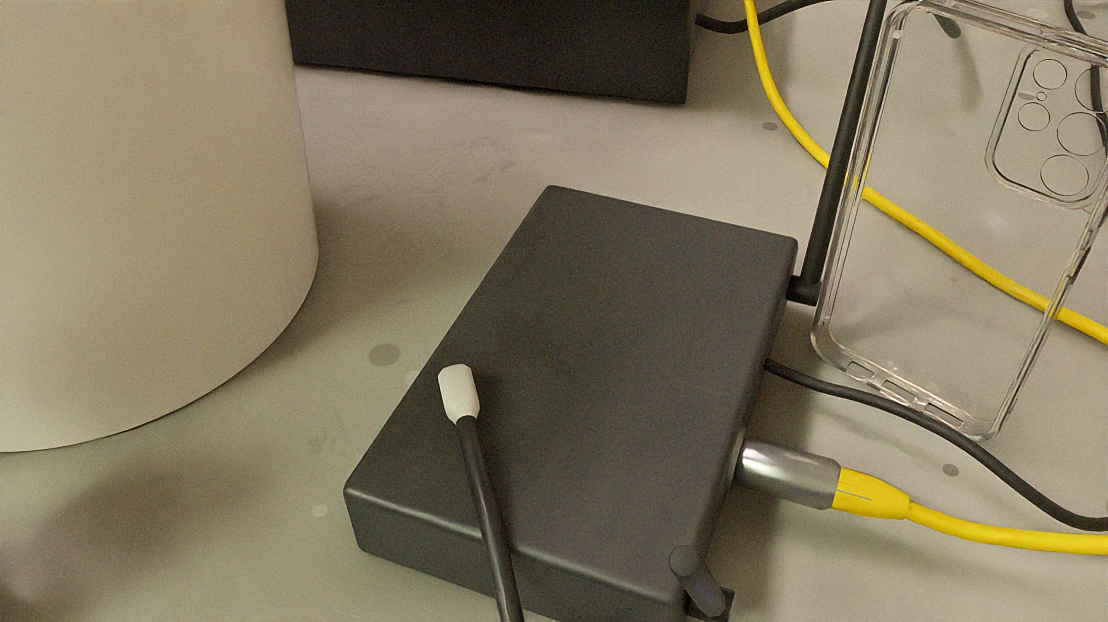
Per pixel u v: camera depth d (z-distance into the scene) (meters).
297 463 0.378
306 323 0.437
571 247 0.408
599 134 0.548
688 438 0.330
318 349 0.424
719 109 0.566
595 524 0.305
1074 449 0.375
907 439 0.381
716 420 0.336
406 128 0.557
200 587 0.338
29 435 0.375
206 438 0.388
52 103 0.287
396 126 0.559
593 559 0.295
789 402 0.396
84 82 0.290
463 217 0.493
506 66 0.574
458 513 0.309
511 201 0.503
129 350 0.363
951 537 0.347
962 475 0.367
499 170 0.524
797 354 0.416
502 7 0.548
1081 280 0.448
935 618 0.324
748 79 0.591
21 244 0.311
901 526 0.351
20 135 0.287
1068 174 0.510
